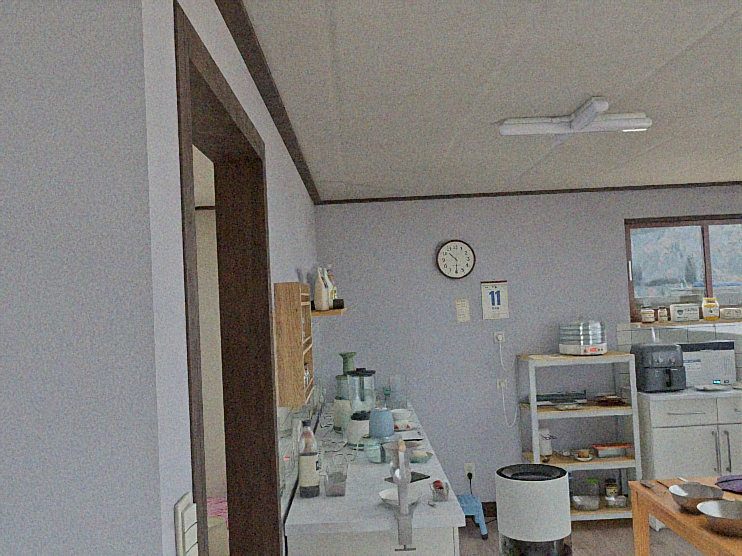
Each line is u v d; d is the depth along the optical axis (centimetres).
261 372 215.1
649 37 195.1
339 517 228.9
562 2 168.3
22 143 97.6
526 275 489.3
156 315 98.3
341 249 488.2
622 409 447.1
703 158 391.8
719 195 493.2
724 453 439.1
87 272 97.0
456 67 212.8
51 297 96.8
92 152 97.7
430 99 246.4
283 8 163.9
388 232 489.1
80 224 97.3
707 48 206.7
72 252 97.1
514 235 490.2
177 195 113.1
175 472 104.1
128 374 96.6
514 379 486.5
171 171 110.1
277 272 247.5
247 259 216.3
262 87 216.1
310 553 230.0
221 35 159.8
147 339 96.8
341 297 487.0
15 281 96.9
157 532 95.8
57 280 96.9
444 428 484.6
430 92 237.8
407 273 488.2
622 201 492.1
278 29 176.3
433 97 244.0
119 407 96.4
